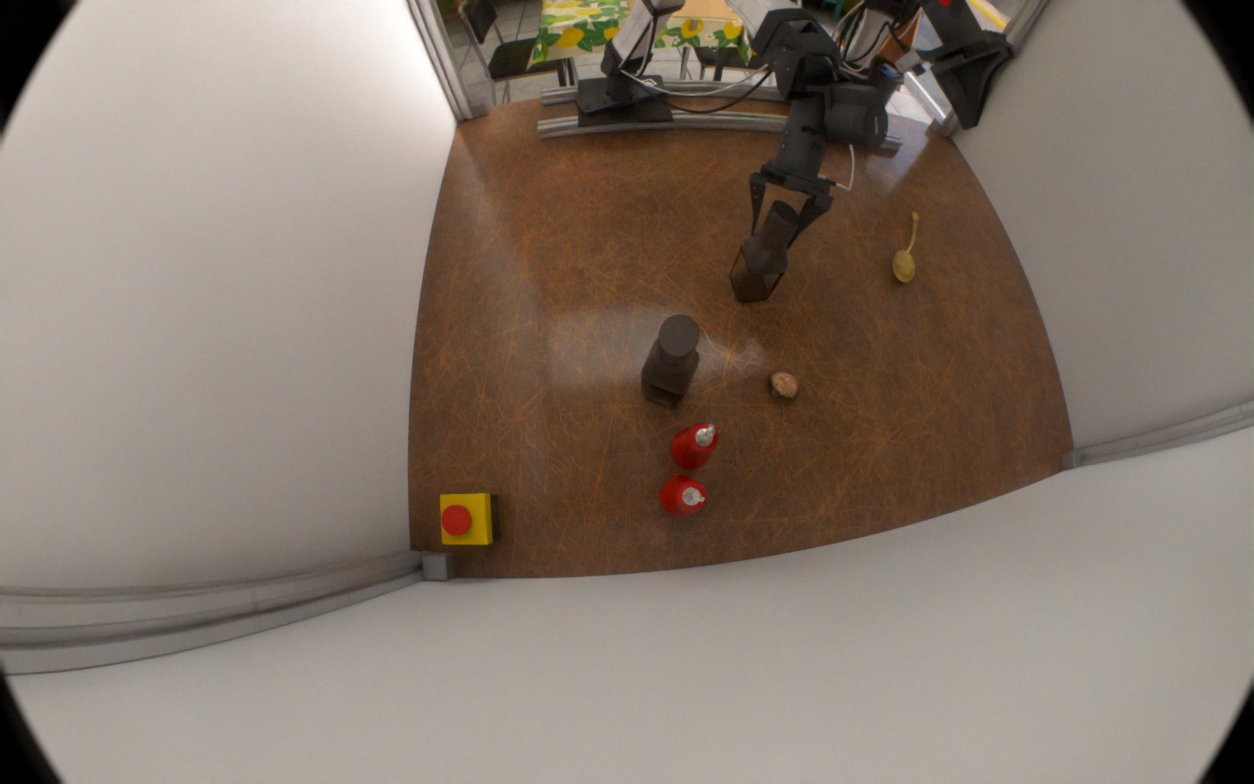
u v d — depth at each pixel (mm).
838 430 551
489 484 539
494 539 495
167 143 114
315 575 274
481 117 731
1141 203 241
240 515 226
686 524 523
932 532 417
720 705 150
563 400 567
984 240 650
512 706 158
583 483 538
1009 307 607
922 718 95
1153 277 262
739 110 724
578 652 236
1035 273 598
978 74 214
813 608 265
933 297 608
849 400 562
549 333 592
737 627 256
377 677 170
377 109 417
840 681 147
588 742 128
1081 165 363
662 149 687
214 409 210
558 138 700
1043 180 489
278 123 238
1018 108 470
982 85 218
